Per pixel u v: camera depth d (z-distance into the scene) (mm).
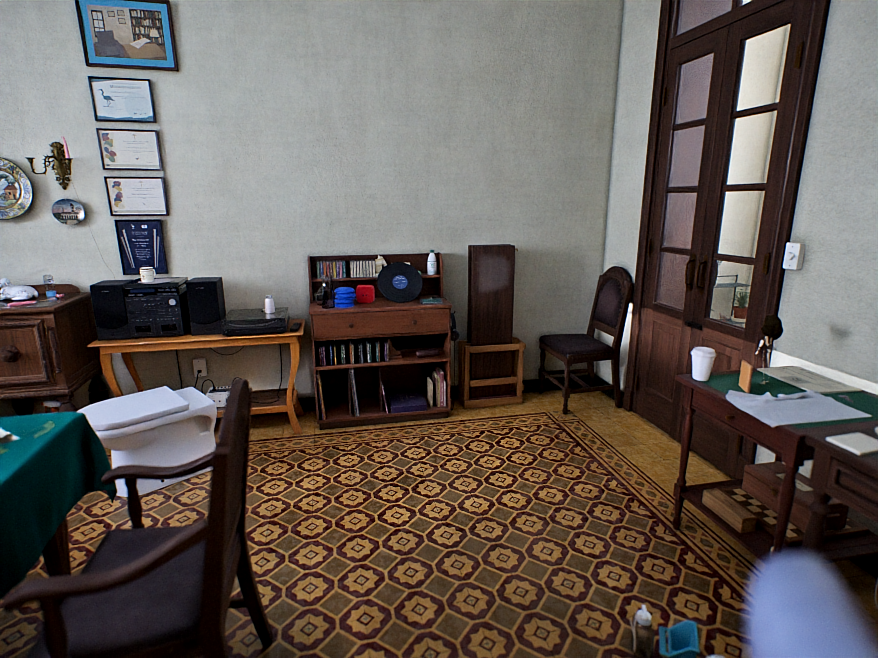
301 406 3630
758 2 2441
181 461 2747
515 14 3342
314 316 3142
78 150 3003
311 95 3195
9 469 1394
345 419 3353
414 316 3278
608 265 3826
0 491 1309
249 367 3502
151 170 3089
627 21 3445
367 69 3229
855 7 2019
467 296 3719
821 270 2202
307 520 2410
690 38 2882
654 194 3255
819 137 2182
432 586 1997
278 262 3383
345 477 2779
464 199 3550
